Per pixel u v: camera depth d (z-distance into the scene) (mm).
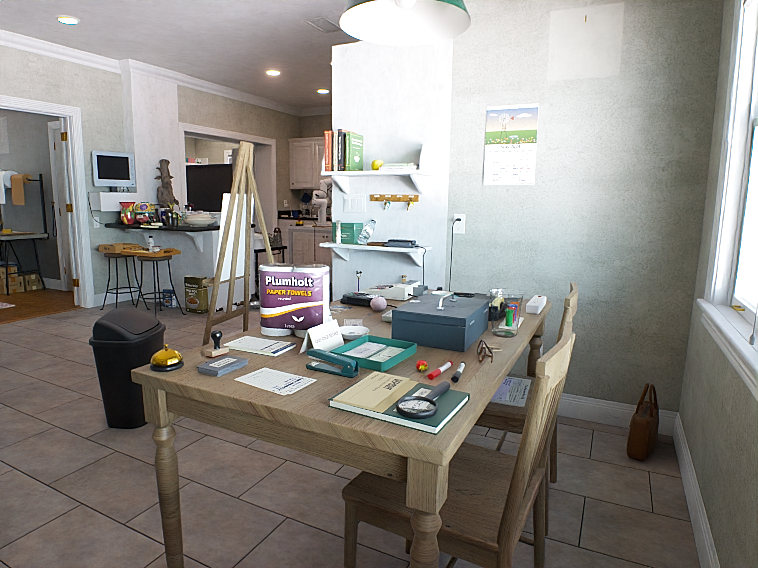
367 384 1091
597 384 2599
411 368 1268
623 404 2548
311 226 5811
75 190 4986
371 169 3025
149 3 3635
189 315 4933
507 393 1841
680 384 2414
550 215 2585
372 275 3131
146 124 5466
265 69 5559
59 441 2316
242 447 2312
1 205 6610
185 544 1639
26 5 3609
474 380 1187
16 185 5915
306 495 1940
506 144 2628
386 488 1230
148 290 5546
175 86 5771
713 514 1521
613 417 2572
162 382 1168
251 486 1995
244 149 2959
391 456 946
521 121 2576
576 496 1944
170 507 1285
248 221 3190
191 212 5317
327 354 1227
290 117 7866
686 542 1660
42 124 5897
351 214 3136
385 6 1640
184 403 1202
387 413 956
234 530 1719
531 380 1996
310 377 1194
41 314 4864
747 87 1728
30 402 2753
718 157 2018
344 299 2055
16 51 4322
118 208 5206
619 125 2372
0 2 3533
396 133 2915
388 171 2748
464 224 2802
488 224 2744
